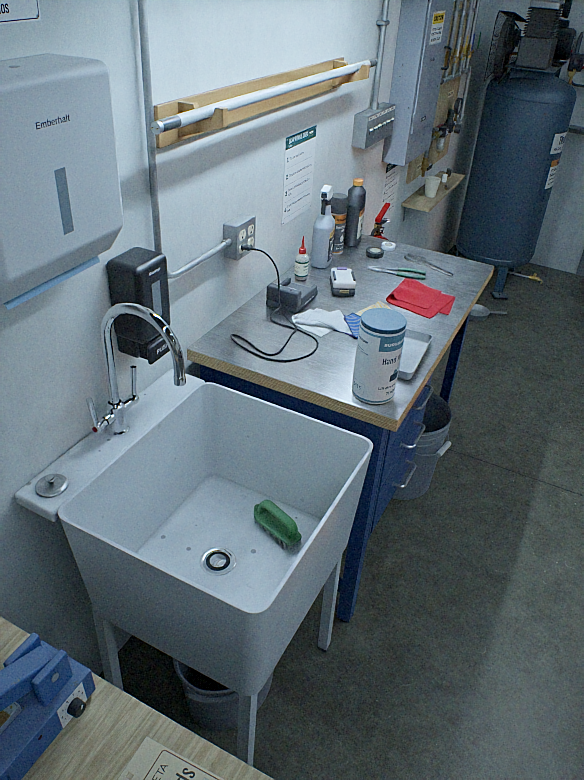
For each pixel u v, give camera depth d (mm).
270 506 1626
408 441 1979
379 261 2258
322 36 1904
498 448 2846
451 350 2499
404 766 1709
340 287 2002
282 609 1227
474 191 3878
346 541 1638
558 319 3888
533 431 2960
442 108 3283
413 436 2029
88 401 1356
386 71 2464
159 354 1469
